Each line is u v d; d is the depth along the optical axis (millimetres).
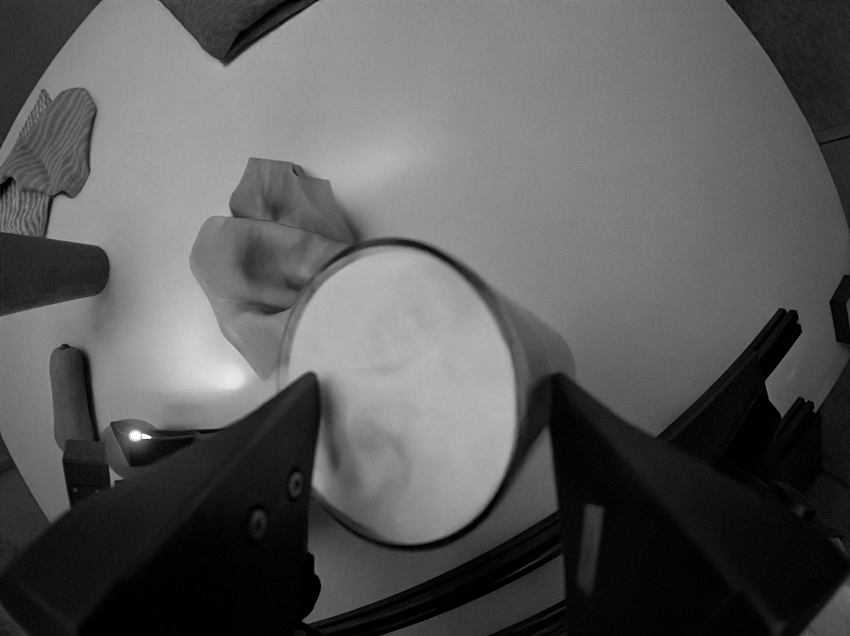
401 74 258
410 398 76
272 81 261
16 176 230
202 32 226
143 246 285
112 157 274
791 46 411
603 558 52
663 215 264
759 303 269
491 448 65
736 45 226
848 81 286
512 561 280
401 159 269
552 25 244
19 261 162
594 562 54
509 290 279
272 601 55
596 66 248
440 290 77
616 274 274
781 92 228
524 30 247
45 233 285
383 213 275
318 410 90
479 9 245
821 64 347
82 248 246
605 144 259
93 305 296
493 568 283
